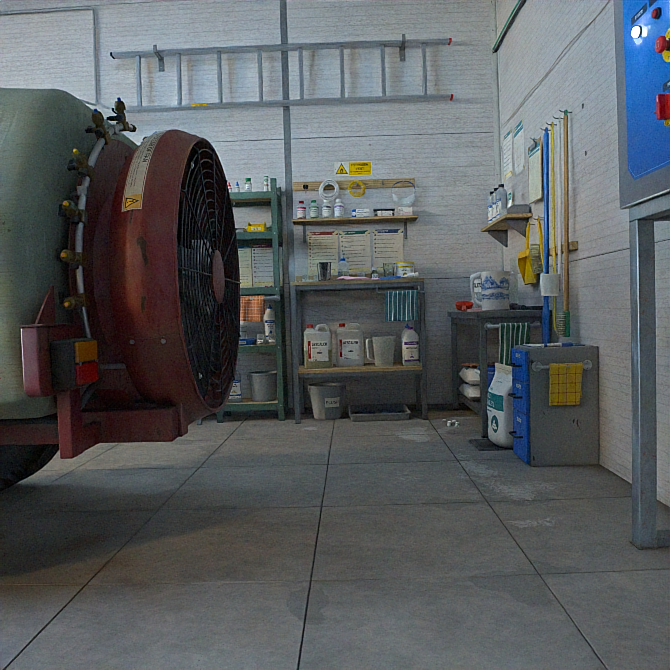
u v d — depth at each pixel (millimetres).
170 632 1310
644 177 1563
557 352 2567
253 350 3884
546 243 3067
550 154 3094
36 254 1353
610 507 2029
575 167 2760
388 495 2257
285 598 1458
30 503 2270
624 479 2347
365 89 4092
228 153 4122
